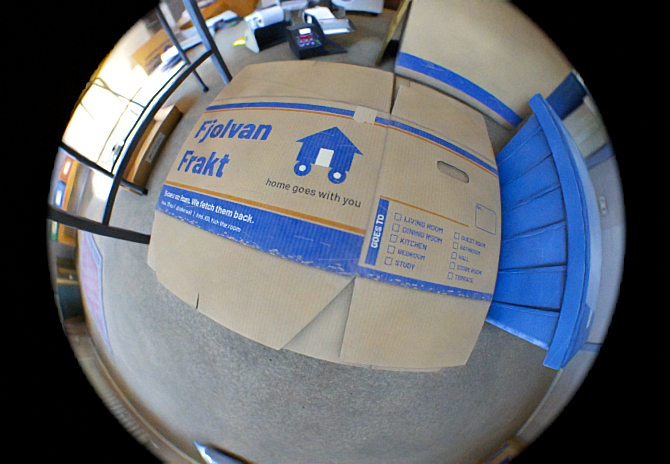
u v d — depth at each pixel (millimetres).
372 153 326
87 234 375
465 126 356
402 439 268
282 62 398
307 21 422
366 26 609
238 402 299
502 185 360
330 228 302
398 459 233
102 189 436
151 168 420
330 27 384
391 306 282
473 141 348
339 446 268
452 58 313
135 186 341
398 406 303
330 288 286
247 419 285
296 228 303
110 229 190
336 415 301
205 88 468
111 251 368
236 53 557
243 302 280
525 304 204
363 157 325
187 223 305
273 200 311
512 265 283
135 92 649
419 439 261
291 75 378
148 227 386
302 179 317
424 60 376
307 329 286
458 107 380
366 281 288
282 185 315
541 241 199
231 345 336
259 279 287
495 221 312
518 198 291
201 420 258
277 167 322
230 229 302
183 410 258
